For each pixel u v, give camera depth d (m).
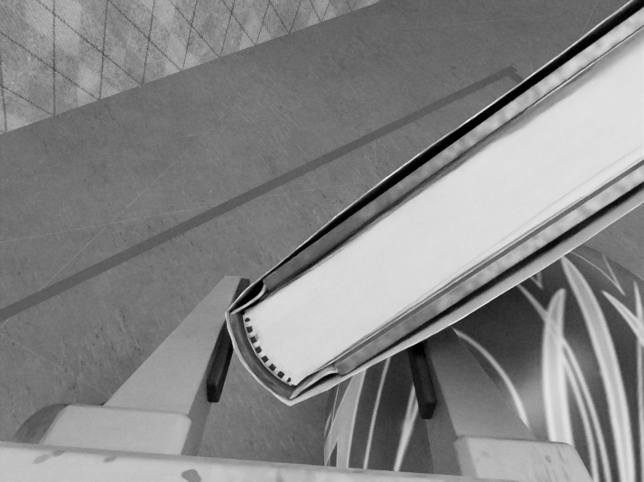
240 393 0.434
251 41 0.723
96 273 0.498
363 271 0.077
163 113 0.639
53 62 0.576
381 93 0.677
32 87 0.585
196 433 0.069
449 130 0.639
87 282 0.492
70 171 0.576
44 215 0.538
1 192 0.554
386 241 0.076
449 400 0.070
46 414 0.359
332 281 0.077
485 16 0.799
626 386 0.185
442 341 0.085
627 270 0.244
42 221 0.533
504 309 0.213
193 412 0.066
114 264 0.505
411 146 0.620
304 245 0.078
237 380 0.440
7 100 0.579
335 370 0.075
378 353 0.078
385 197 0.073
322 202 0.562
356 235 0.077
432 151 0.083
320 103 0.661
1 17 0.509
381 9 0.800
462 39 0.759
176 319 0.472
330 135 0.626
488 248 0.075
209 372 0.075
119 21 0.584
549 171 0.074
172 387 0.067
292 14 0.728
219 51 0.703
